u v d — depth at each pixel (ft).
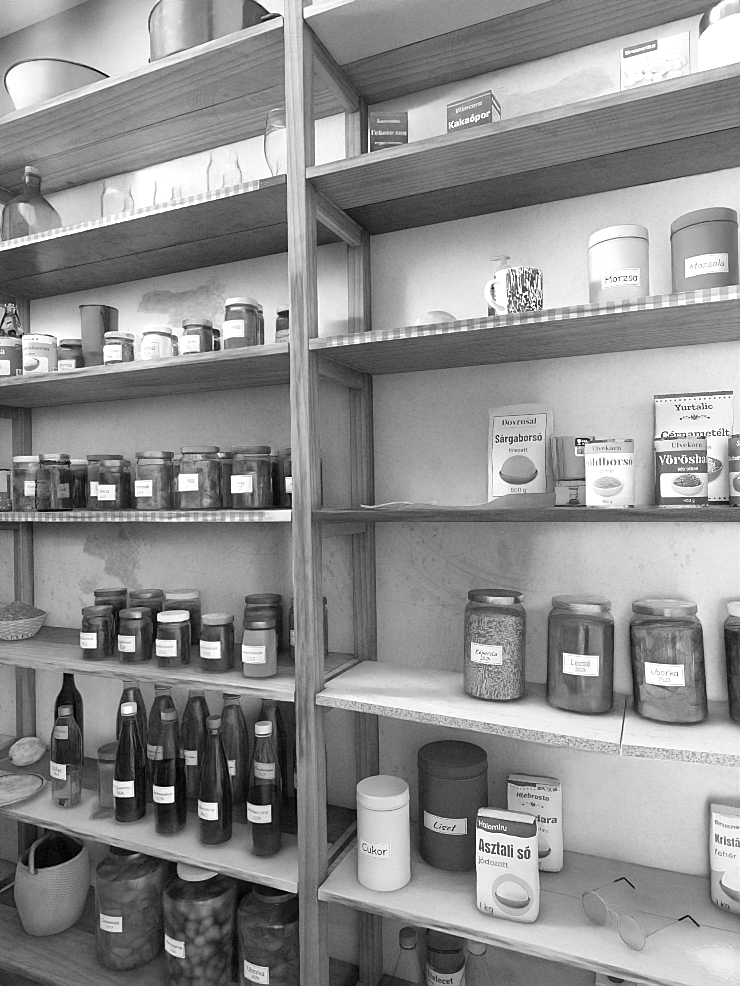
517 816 3.727
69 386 5.154
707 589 4.035
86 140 5.337
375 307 4.924
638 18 4.062
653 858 4.159
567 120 3.427
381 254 4.904
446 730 4.705
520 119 3.485
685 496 3.273
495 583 4.562
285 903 4.632
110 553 5.977
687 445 3.271
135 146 5.441
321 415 5.108
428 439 4.757
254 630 4.366
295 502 4.036
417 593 4.792
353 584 4.829
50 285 5.926
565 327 3.561
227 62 4.407
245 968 4.446
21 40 6.434
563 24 4.103
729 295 3.091
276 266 5.270
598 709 3.689
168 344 4.748
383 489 4.899
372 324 4.934
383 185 4.114
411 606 4.811
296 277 4.031
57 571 6.246
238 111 4.971
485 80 4.587
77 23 6.135
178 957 4.685
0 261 5.309
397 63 4.448
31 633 5.728
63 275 5.667
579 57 4.334
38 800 5.211
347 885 4.007
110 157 5.609
